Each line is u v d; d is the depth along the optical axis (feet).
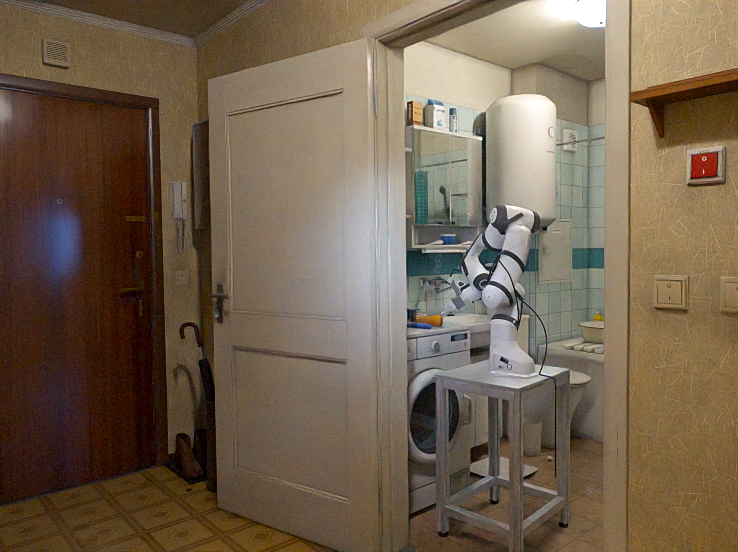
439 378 7.946
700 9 4.391
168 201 10.834
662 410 4.715
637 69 4.768
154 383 10.742
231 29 10.031
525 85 12.905
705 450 4.478
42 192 9.465
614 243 4.925
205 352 11.307
